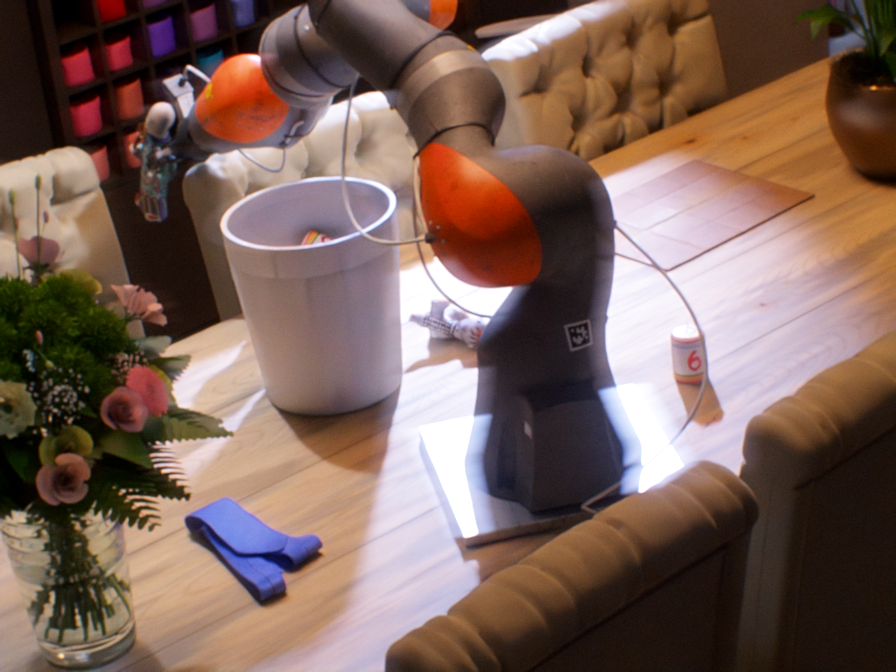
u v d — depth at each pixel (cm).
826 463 269.6
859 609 296.5
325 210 339.1
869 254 357.2
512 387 295.0
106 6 474.7
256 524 301.9
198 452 324.6
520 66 396.7
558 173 285.9
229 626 283.0
